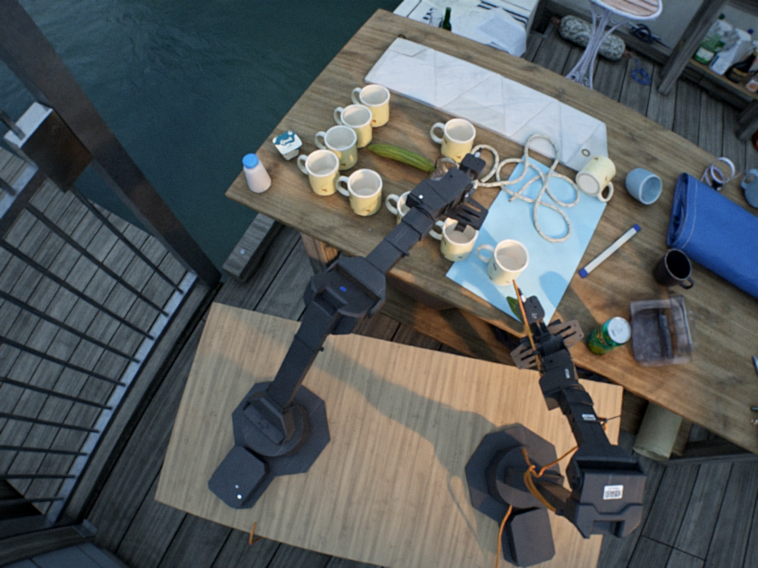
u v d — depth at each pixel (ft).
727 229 3.416
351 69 4.408
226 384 3.165
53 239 6.582
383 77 4.322
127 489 5.226
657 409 4.577
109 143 3.397
